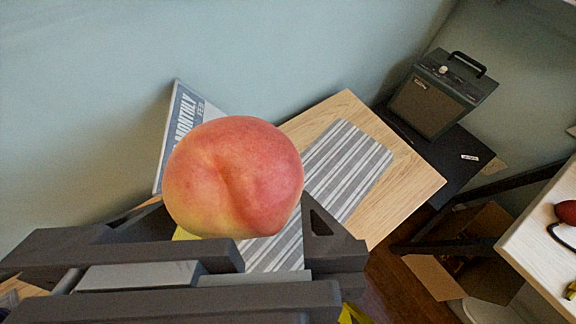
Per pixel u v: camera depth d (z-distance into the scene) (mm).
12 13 190
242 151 93
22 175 303
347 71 636
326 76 587
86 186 385
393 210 484
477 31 732
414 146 864
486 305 1037
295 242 447
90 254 73
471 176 810
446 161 837
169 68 311
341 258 95
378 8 495
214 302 60
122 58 266
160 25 264
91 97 279
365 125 590
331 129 579
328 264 99
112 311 59
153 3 243
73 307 61
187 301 61
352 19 470
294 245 444
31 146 281
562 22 572
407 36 697
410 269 1104
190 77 343
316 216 116
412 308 1028
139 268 71
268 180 94
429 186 513
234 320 60
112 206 469
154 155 427
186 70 329
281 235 452
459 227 879
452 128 910
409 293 1056
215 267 78
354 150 551
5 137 257
